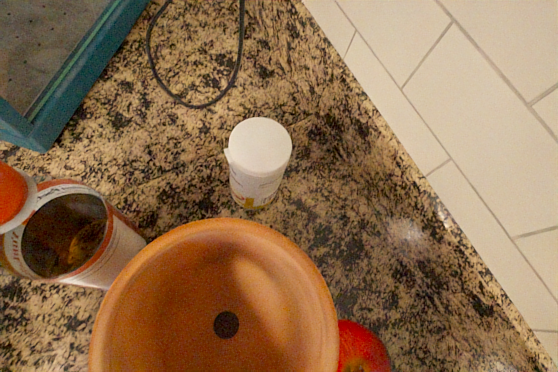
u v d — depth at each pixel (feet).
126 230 0.830
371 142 1.108
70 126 1.248
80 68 1.185
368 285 1.177
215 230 0.644
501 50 0.653
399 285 1.193
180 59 1.435
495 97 0.702
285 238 0.652
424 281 1.158
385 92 1.005
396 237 1.207
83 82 1.224
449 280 1.030
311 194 1.280
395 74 0.937
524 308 0.859
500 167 0.758
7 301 1.006
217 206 1.209
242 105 1.390
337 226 1.245
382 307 1.155
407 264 1.214
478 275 0.907
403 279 1.203
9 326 0.982
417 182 0.987
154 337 0.899
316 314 0.687
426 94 0.866
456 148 0.849
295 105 1.427
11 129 0.996
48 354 0.970
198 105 1.339
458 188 0.897
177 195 1.204
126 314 0.657
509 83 0.664
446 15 0.727
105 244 0.706
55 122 1.149
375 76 1.016
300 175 1.304
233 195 1.176
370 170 1.183
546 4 0.558
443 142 0.879
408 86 0.911
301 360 0.770
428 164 0.963
